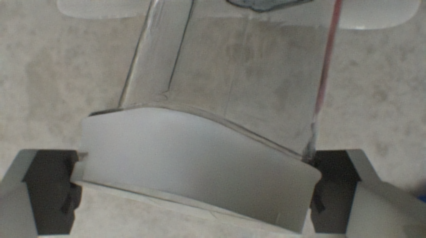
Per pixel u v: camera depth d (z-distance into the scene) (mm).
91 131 112
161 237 222
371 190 110
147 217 220
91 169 106
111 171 97
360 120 219
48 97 211
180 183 87
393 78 217
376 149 221
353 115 219
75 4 203
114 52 210
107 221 219
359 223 116
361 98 218
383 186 111
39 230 118
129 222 220
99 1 203
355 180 114
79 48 209
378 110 219
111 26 208
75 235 220
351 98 218
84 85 211
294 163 104
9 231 109
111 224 220
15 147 213
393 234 107
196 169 89
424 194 220
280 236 224
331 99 217
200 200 89
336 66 215
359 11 209
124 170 93
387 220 107
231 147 94
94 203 218
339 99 217
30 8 206
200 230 222
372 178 114
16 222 110
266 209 100
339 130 219
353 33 214
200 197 89
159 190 87
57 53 209
